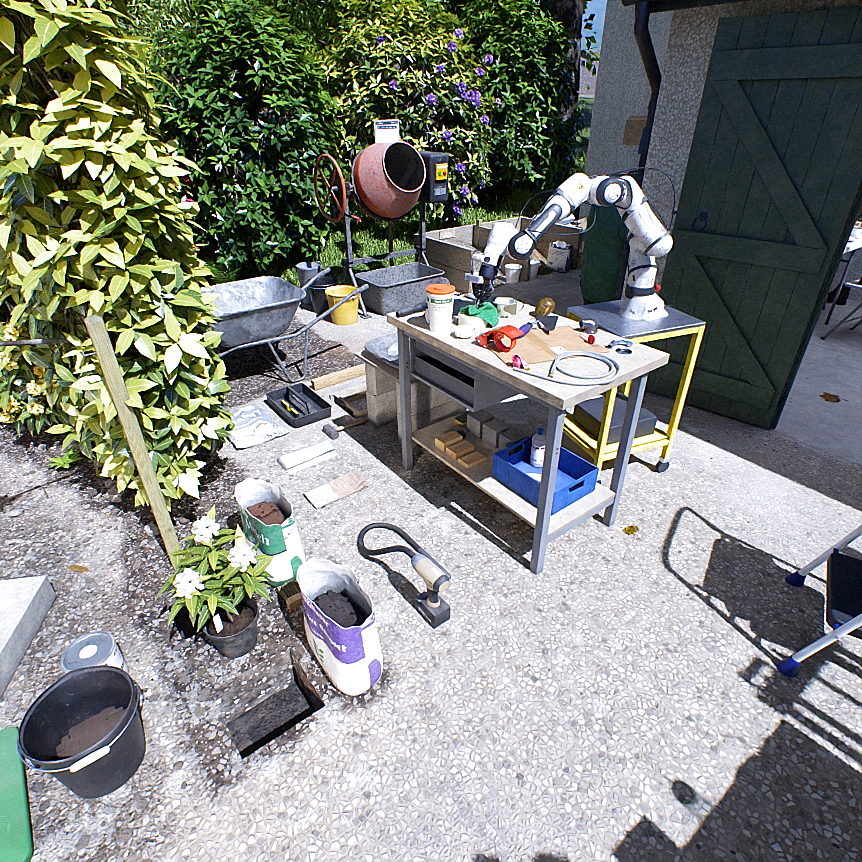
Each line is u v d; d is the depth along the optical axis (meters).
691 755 1.617
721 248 2.943
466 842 1.432
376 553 2.218
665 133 3.121
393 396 3.219
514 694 1.787
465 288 5.401
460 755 1.622
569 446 3.057
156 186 1.767
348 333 4.563
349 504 2.633
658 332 2.334
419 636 1.982
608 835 1.443
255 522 2.036
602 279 4.008
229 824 1.471
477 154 6.606
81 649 1.765
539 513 2.082
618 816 1.481
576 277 5.939
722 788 1.539
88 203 1.726
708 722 1.702
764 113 2.612
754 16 2.499
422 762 1.605
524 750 1.633
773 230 2.771
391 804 1.510
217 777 1.574
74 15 1.416
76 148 1.598
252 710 1.950
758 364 3.047
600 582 2.197
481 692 1.793
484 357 2.033
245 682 1.893
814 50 2.388
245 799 1.524
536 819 1.476
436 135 5.796
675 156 3.117
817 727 1.686
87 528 2.499
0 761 1.588
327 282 5.059
